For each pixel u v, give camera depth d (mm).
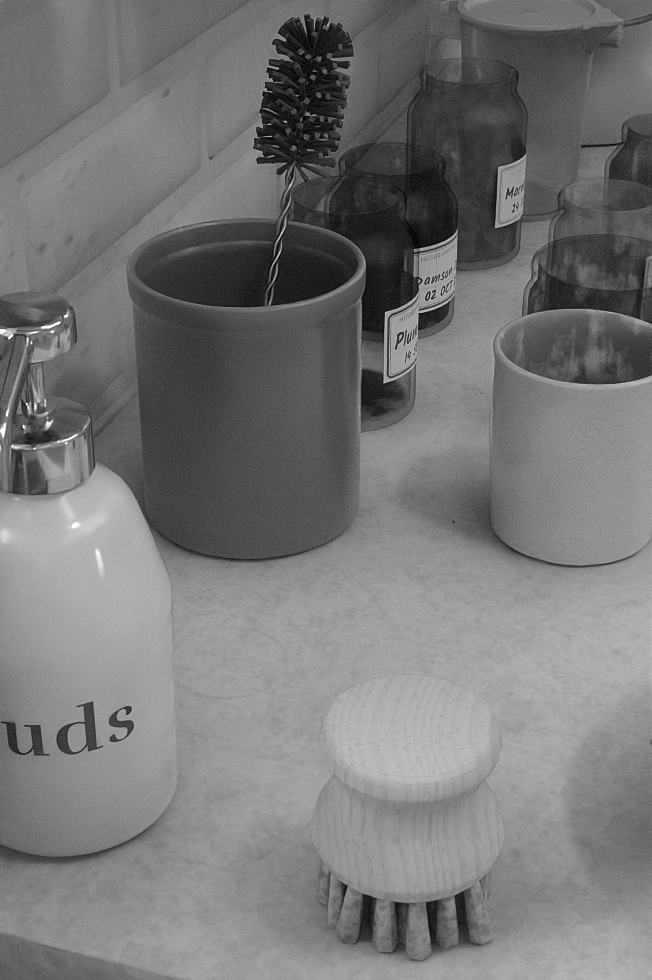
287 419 743
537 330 789
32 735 573
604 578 765
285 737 667
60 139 804
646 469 754
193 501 767
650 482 762
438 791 528
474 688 695
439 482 841
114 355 898
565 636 726
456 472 849
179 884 597
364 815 544
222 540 772
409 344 874
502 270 1074
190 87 938
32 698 565
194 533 776
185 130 941
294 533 774
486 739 543
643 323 779
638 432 741
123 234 889
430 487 837
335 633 729
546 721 677
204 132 975
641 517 770
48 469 548
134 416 901
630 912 584
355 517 813
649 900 589
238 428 742
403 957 566
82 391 867
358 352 766
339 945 571
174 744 621
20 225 779
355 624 735
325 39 799
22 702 566
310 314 722
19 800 590
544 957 566
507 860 606
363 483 841
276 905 588
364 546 790
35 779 583
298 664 709
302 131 801
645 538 782
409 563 777
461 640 725
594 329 793
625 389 725
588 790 640
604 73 1241
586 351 799
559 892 592
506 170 1042
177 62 921
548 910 585
